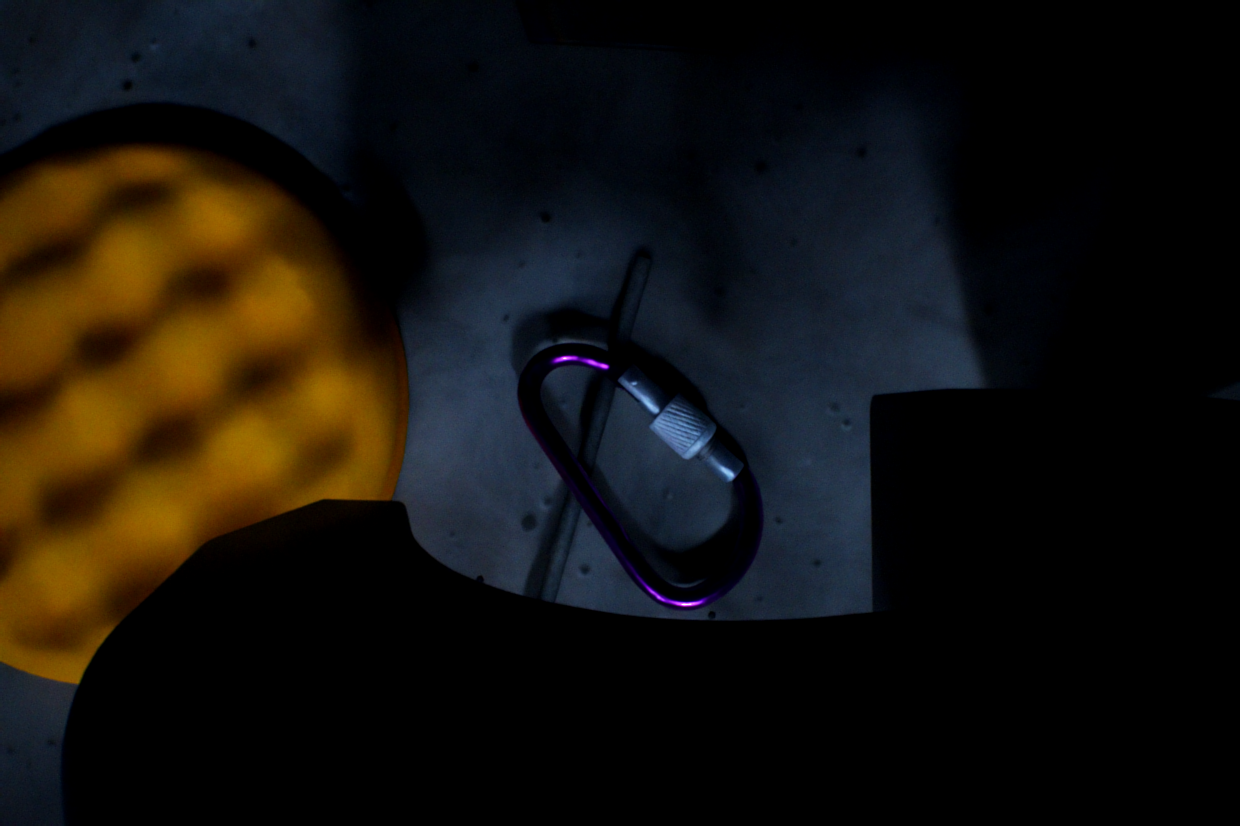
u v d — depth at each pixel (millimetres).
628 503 220
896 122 224
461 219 229
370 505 85
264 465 207
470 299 227
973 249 220
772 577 217
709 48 226
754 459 219
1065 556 78
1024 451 81
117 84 238
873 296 221
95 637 202
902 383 218
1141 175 219
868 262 221
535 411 209
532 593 220
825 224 223
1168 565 63
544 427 208
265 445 203
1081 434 73
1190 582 60
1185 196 218
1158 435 65
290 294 207
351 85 234
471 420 225
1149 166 219
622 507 221
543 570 221
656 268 225
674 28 216
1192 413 70
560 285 226
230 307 207
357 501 91
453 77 232
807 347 221
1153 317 216
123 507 205
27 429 207
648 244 225
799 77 226
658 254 225
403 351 224
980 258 220
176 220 211
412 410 226
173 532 207
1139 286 217
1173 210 218
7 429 205
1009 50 223
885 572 121
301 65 235
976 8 225
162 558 209
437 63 233
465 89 232
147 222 208
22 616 207
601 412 216
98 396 204
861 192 223
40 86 239
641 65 229
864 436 218
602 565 220
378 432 208
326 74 235
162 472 201
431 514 223
